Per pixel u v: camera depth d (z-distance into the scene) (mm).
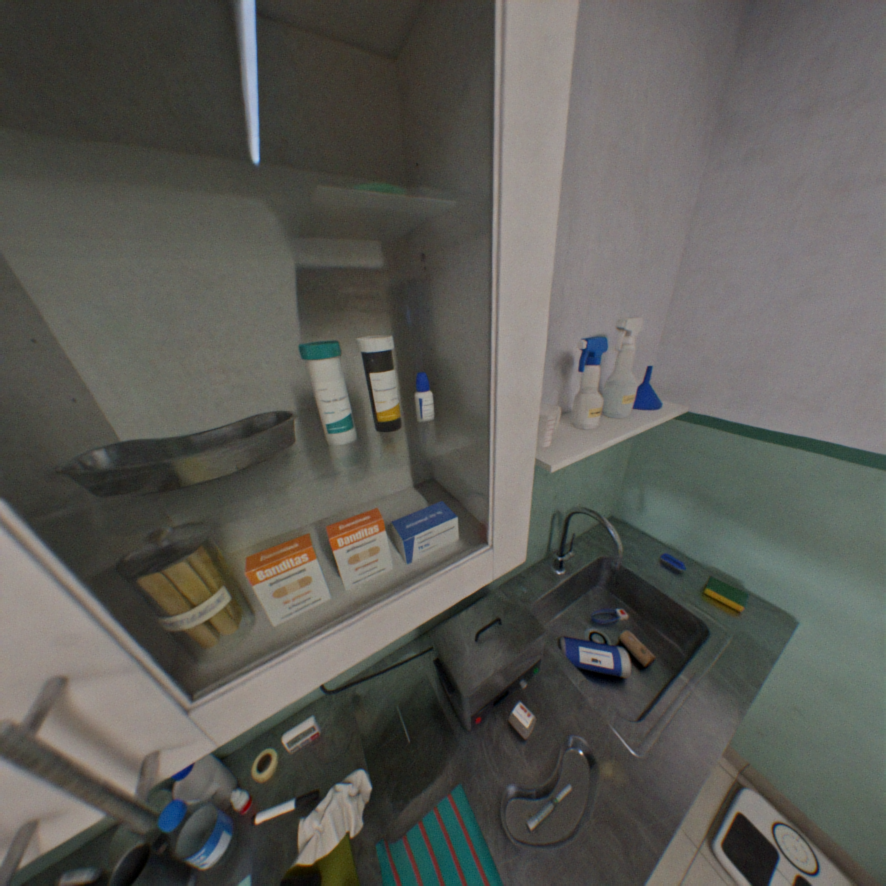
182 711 254
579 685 789
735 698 747
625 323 722
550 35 209
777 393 828
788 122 692
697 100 724
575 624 1103
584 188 647
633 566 1122
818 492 812
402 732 695
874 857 920
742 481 950
